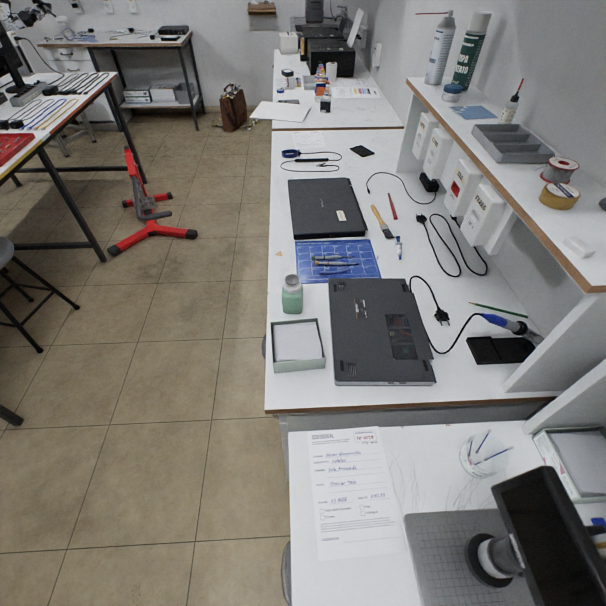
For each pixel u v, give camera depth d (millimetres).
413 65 1611
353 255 1047
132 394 1575
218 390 1590
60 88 2096
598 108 672
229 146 3404
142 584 1116
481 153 766
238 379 1629
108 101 3413
